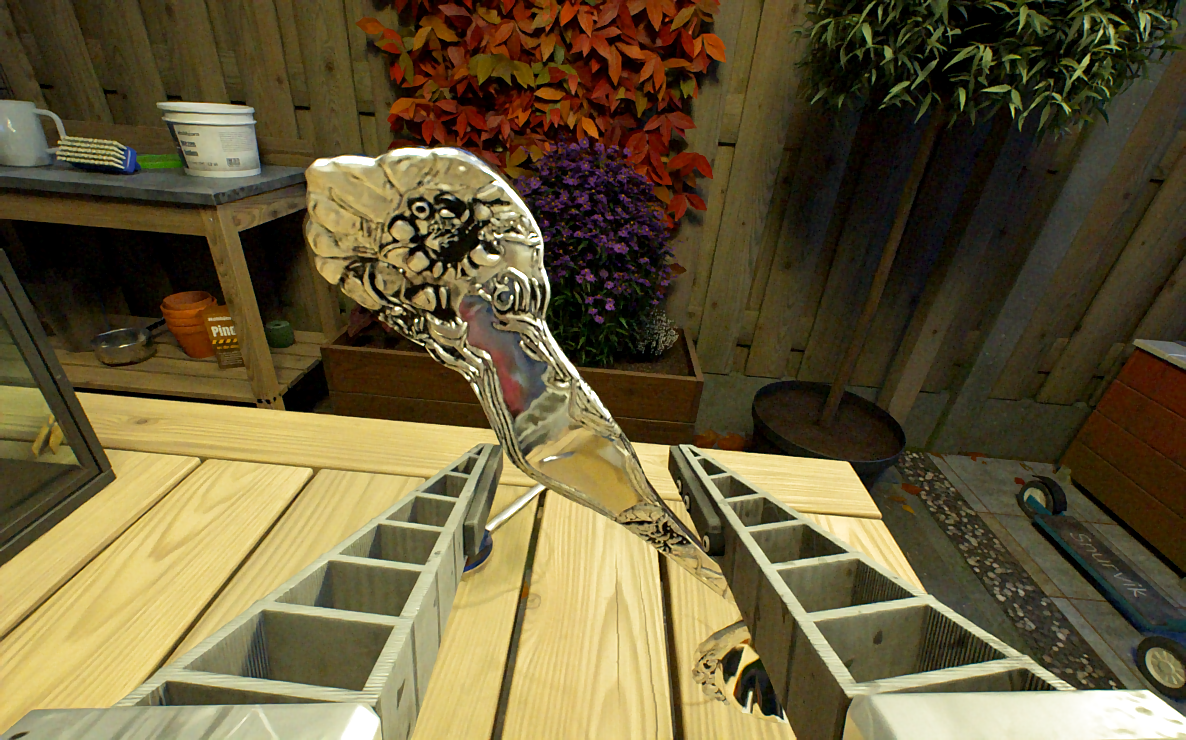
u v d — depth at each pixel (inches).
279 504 15.79
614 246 44.50
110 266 65.55
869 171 55.25
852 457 48.38
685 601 13.79
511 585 13.81
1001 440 71.56
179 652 11.61
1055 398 67.63
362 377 52.70
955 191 55.80
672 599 13.85
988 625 47.63
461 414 54.37
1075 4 28.95
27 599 12.45
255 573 13.56
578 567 14.53
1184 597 52.12
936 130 39.04
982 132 52.89
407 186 2.92
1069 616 49.01
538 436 3.50
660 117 51.17
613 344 54.96
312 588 2.30
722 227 58.95
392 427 19.63
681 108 51.31
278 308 67.00
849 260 60.07
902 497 62.45
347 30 51.72
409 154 2.77
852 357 48.43
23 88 55.48
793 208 57.53
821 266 61.85
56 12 51.84
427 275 3.39
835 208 58.49
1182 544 53.48
